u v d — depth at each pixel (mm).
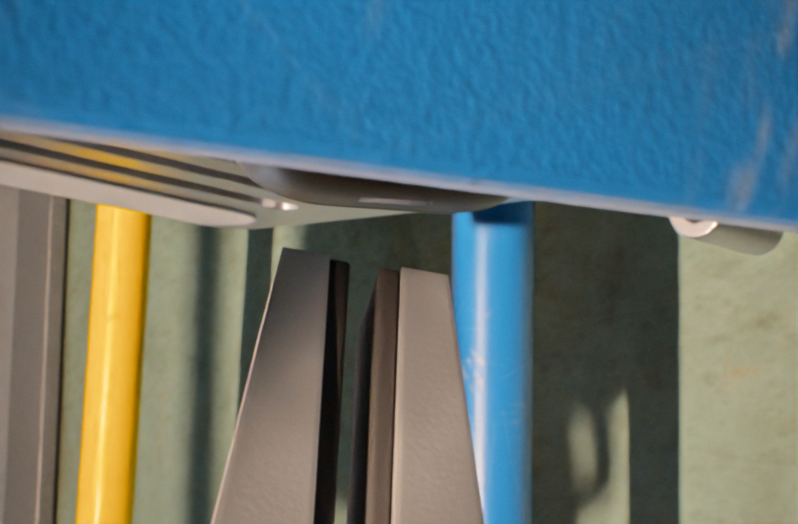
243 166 201
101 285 784
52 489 1110
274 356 154
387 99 86
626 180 93
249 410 150
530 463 533
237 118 81
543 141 90
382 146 85
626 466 638
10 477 1149
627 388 641
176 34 80
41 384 1115
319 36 84
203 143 81
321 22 84
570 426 668
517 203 535
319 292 160
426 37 87
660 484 621
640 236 642
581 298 669
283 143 83
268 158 83
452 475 150
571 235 678
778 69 99
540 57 91
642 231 641
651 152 94
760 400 582
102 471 777
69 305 1124
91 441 779
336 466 150
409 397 155
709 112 96
